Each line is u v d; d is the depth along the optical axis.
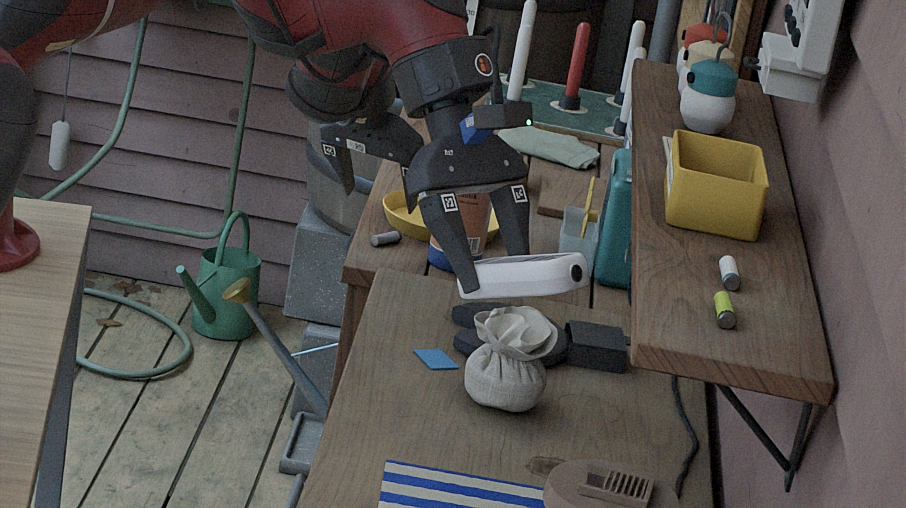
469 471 2.146
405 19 2.027
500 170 2.058
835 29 1.820
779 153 2.126
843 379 1.586
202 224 4.824
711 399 2.479
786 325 1.680
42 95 4.755
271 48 2.064
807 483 1.661
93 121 4.757
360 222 2.883
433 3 2.021
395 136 2.621
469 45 2.003
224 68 4.647
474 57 2.004
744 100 2.295
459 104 2.039
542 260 2.004
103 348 4.523
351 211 4.138
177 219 4.829
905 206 1.491
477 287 2.020
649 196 1.927
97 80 4.711
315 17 2.040
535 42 3.909
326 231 4.191
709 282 1.743
